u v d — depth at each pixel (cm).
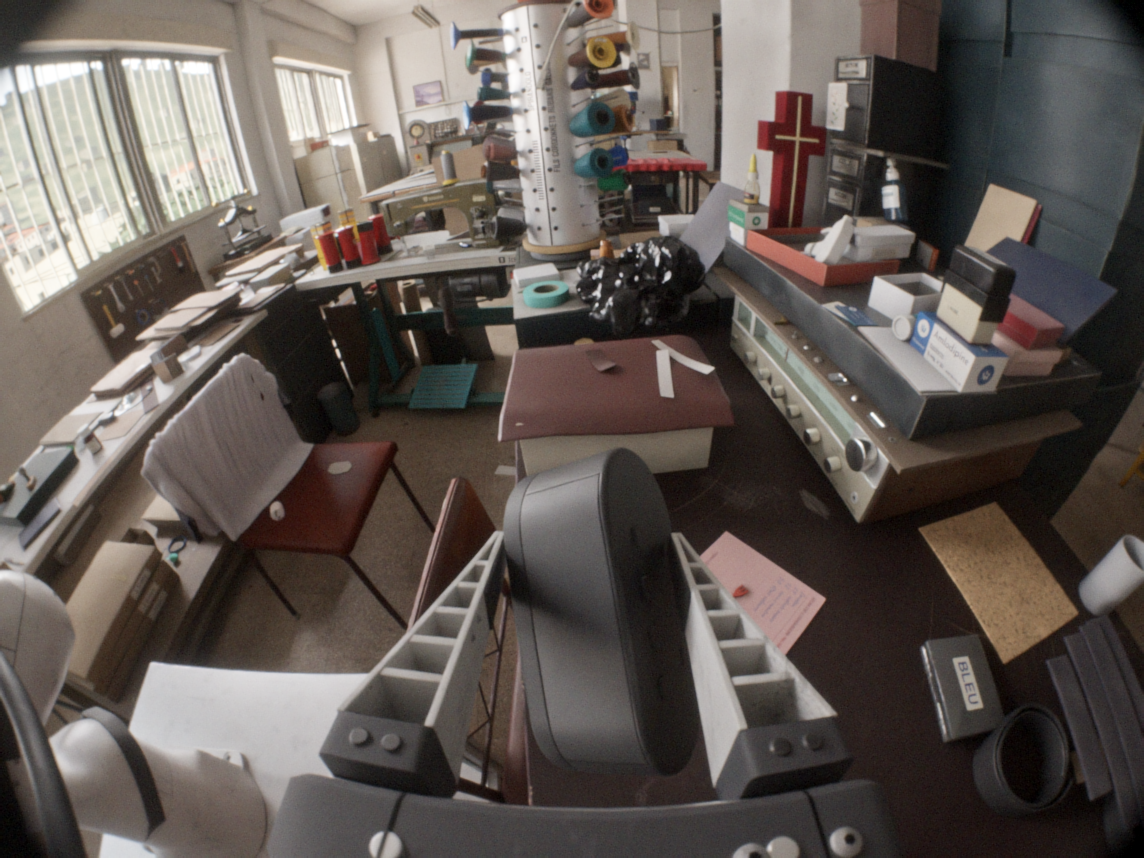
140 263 206.9
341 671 111.5
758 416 70.3
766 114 80.9
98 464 75.0
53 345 141.3
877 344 46.2
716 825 5.7
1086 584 34.7
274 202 384.1
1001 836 19.9
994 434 41.7
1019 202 50.6
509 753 59.6
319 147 411.4
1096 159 32.9
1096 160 33.0
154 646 90.3
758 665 11.0
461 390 205.3
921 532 48.8
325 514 101.2
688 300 91.8
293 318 174.4
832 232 60.4
